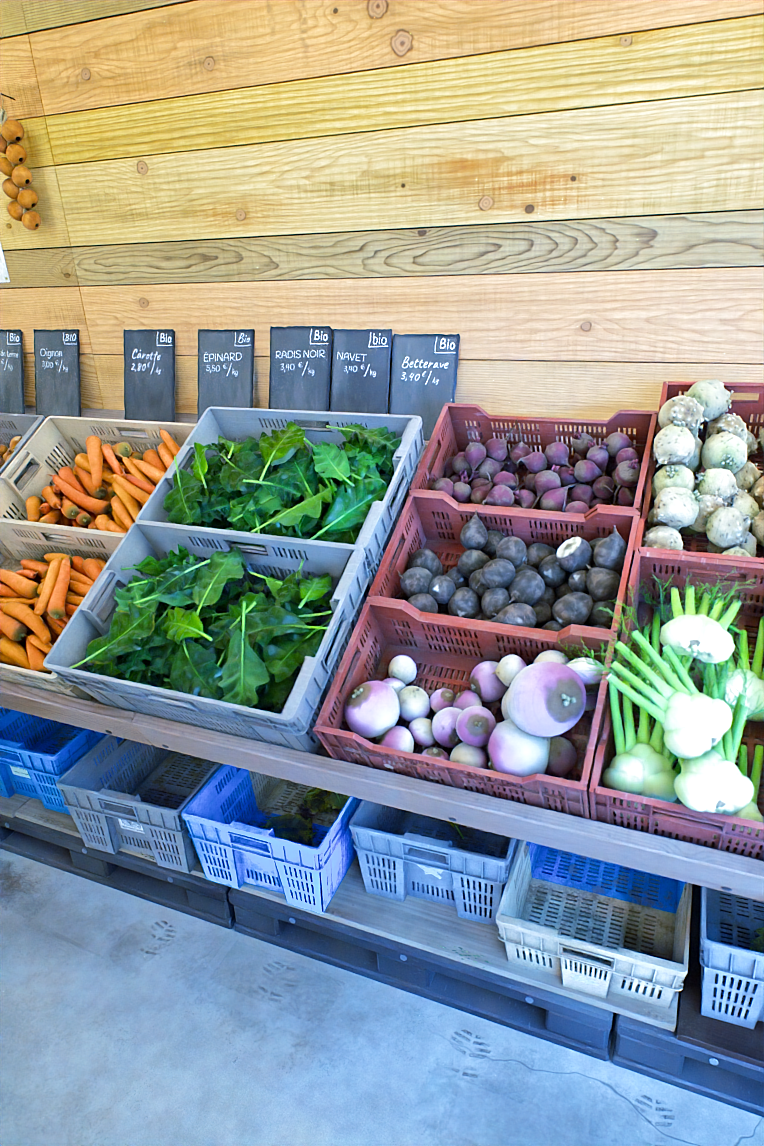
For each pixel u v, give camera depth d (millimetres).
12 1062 1831
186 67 2026
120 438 2269
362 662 1597
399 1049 1808
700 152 1655
